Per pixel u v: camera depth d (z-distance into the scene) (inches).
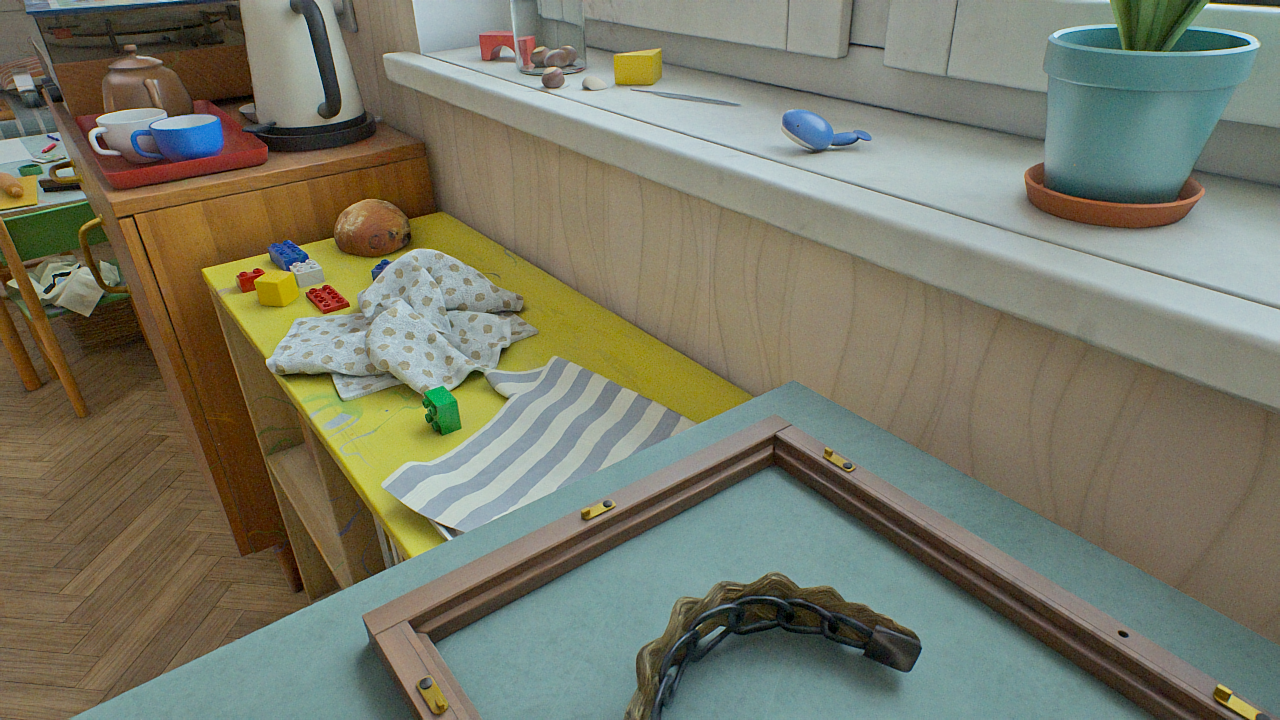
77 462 72.57
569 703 14.46
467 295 35.95
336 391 32.19
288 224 46.29
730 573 17.05
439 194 51.60
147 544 63.03
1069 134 20.69
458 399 31.40
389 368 31.23
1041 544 17.54
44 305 76.22
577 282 40.67
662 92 35.85
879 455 20.39
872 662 15.02
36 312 73.49
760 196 25.52
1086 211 20.80
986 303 20.30
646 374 32.58
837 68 33.52
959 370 23.74
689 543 17.86
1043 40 25.82
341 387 32.12
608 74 40.09
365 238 43.36
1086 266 18.84
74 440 75.56
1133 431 20.19
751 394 32.10
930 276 21.35
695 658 14.63
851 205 22.94
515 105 36.31
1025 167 25.30
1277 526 18.30
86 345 89.16
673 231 32.81
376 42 51.87
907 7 29.19
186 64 56.71
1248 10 21.58
